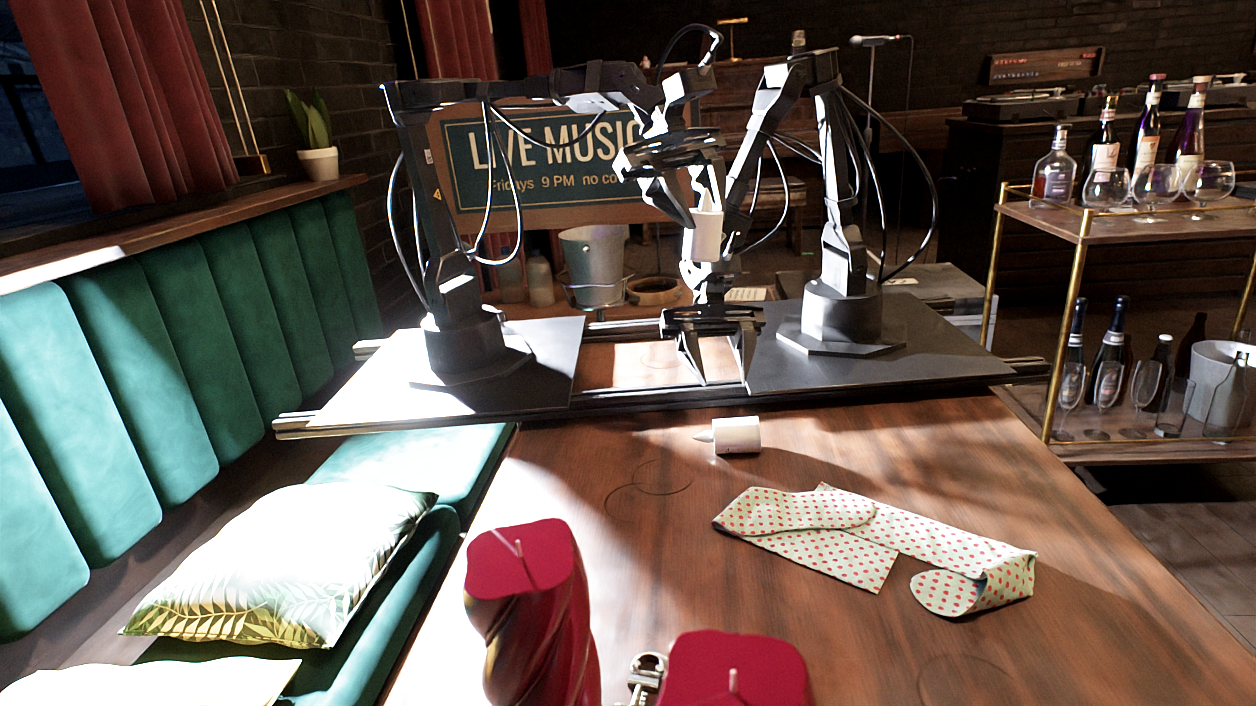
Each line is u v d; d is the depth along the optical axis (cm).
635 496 74.1
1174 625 52.1
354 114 209.3
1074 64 482.1
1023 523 64.8
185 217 127.2
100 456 104.8
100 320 106.3
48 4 100.6
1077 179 292.6
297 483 150.0
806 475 75.4
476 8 286.0
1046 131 284.0
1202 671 48.1
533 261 430.2
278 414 149.3
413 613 103.5
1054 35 477.1
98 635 109.8
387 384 100.7
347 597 94.2
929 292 215.4
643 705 46.6
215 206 139.8
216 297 131.8
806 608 56.7
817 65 84.7
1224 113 276.3
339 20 202.8
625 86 76.6
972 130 318.7
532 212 206.9
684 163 78.9
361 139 213.0
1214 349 181.0
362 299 188.9
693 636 30.6
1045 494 68.7
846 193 95.0
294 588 92.8
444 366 100.5
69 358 100.4
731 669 28.7
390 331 226.9
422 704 50.7
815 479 74.5
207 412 129.3
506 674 35.4
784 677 28.1
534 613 34.2
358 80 212.8
